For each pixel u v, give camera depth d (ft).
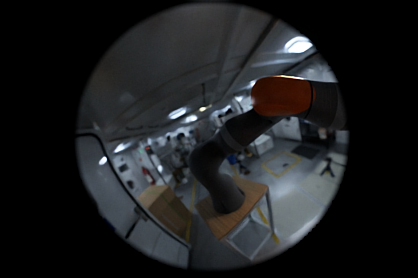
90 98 0.898
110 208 1.222
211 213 1.636
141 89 1.780
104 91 1.040
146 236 1.564
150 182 9.397
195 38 1.097
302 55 2.491
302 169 4.188
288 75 5.653
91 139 1.435
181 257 1.849
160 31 0.722
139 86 1.633
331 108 0.378
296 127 6.619
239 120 1.069
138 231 1.479
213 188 1.484
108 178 1.579
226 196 1.529
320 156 3.944
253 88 0.762
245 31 1.154
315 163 3.832
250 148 9.880
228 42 1.336
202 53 1.580
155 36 0.760
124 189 1.907
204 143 1.644
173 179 9.934
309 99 0.461
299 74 5.048
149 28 0.606
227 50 1.570
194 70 2.144
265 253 1.608
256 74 4.244
